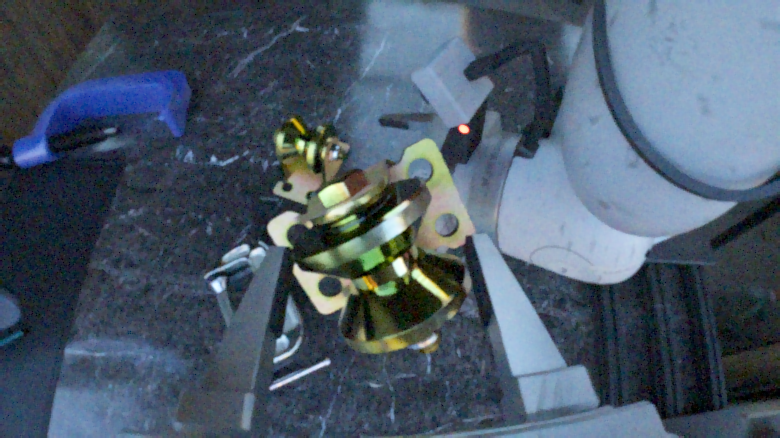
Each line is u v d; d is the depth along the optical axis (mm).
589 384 78
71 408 259
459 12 536
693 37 59
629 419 59
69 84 440
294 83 444
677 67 68
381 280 117
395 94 443
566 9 2080
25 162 344
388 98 439
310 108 426
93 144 391
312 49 475
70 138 353
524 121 438
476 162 223
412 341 110
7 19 683
